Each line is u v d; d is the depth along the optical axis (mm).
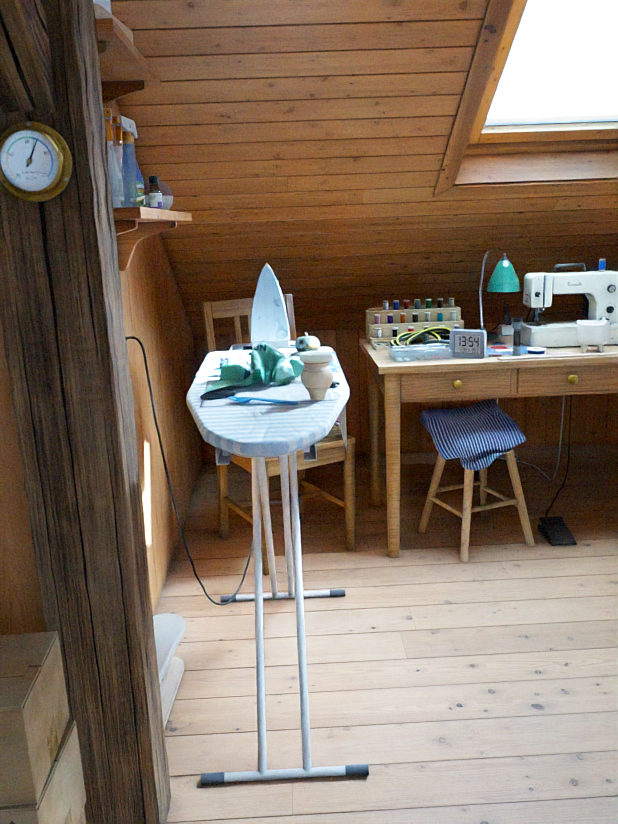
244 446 1321
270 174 2635
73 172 1224
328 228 2987
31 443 1334
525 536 2900
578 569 2696
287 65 2153
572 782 1688
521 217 2983
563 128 2705
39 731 1227
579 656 2168
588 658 2156
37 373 1304
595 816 1591
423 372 2669
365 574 2719
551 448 4098
